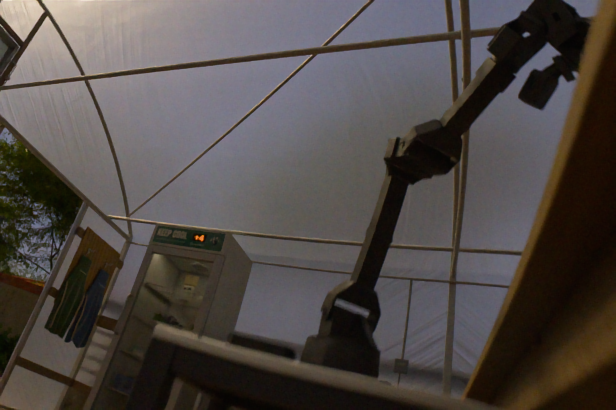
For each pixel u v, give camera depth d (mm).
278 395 457
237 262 3407
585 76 194
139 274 3515
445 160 644
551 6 469
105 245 4280
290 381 461
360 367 563
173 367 534
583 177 233
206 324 2987
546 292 351
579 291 310
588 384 322
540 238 296
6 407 3313
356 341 588
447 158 644
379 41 1618
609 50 172
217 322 3117
